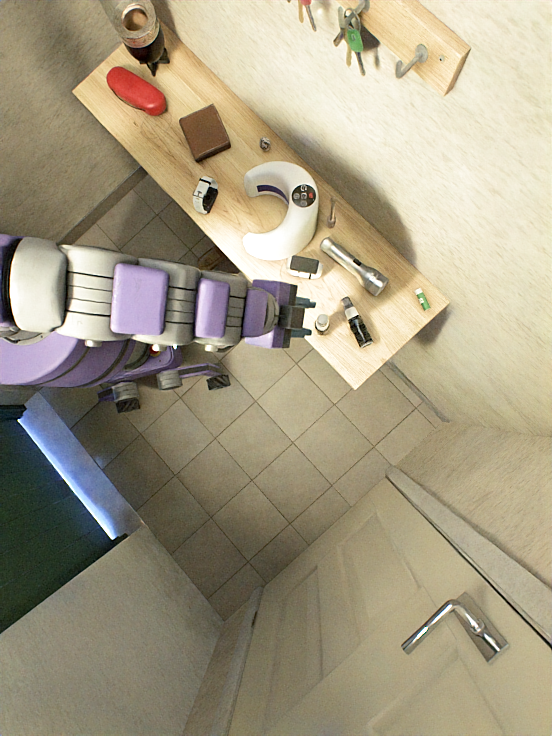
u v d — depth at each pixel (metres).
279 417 1.683
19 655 0.907
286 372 1.700
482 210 0.532
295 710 0.795
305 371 1.691
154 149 0.889
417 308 0.802
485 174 0.482
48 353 0.815
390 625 0.784
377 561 1.058
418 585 0.838
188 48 0.905
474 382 1.028
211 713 1.055
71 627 1.057
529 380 0.781
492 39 0.363
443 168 0.533
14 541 1.299
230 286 0.429
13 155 1.346
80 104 1.374
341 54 0.529
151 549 1.593
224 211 0.860
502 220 0.517
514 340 0.714
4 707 0.816
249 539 1.646
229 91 0.886
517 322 0.664
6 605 1.127
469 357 0.934
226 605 1.629
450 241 0.645
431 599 0.755
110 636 1.133
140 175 1.814
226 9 0.671
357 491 1.625
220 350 0.478
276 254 0.804
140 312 0.368
